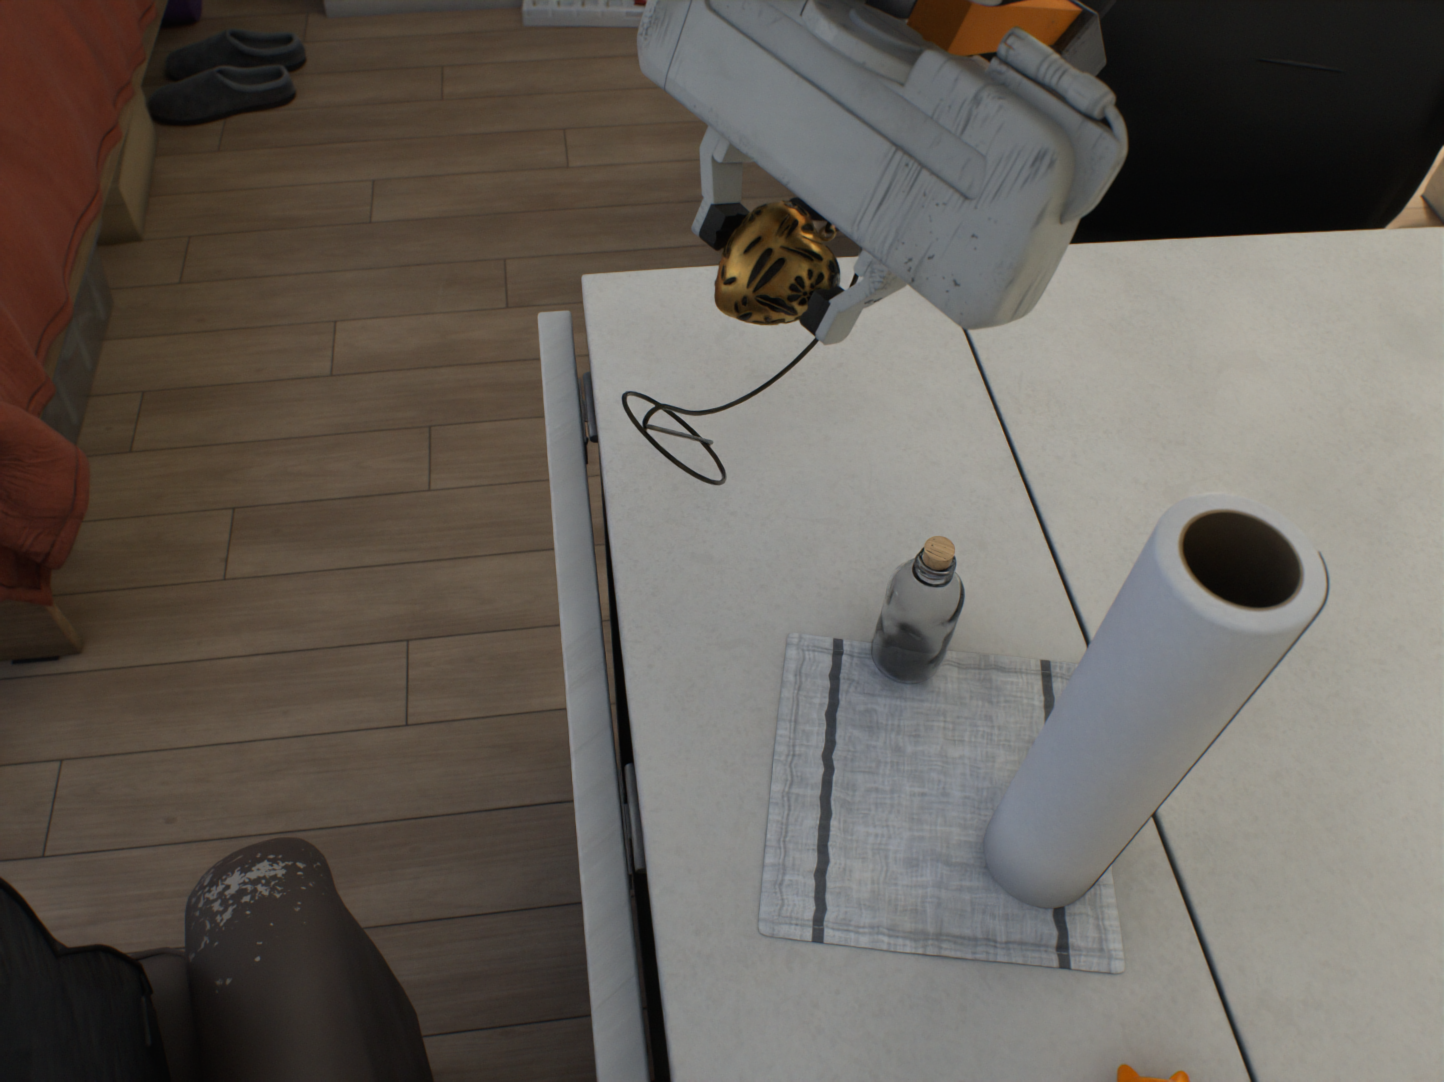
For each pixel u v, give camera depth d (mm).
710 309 800
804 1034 513
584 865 592
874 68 396
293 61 2265
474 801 1359
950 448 729
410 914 1275
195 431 1694
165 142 2128
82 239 1568
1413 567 685
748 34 439
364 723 1416
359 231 1984
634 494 698
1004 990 527
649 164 2126
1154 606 371
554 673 1468
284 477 1647
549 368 808
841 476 712
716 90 453
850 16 412
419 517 1612
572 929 1272
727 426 734
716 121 457
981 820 577
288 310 1858
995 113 380
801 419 740
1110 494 711
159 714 1412
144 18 1787
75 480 1241
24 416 1167
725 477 536
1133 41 1092
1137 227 1259
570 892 1297
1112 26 1086
